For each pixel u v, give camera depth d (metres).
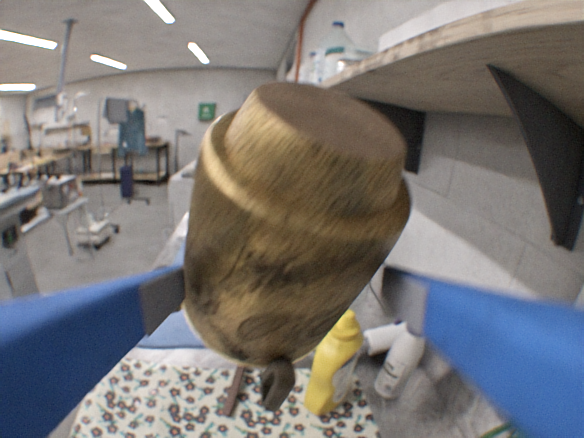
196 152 5.576
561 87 0.108
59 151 4.648
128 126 3.396
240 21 2.384
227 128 0.083
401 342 0.374
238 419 0.345
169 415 0.324
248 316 0.090
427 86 0.274
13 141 4.090
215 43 3.218
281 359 0.110
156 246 2.738
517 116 0.152
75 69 3.404
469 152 0.401
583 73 0.070
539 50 0.081
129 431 0.271
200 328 0.116
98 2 1.337
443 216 0.478
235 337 0.103
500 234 0.332
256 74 5.180
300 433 0.331
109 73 4.434
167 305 0.082
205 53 3.764
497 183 0.339
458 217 0.434
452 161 0.449
